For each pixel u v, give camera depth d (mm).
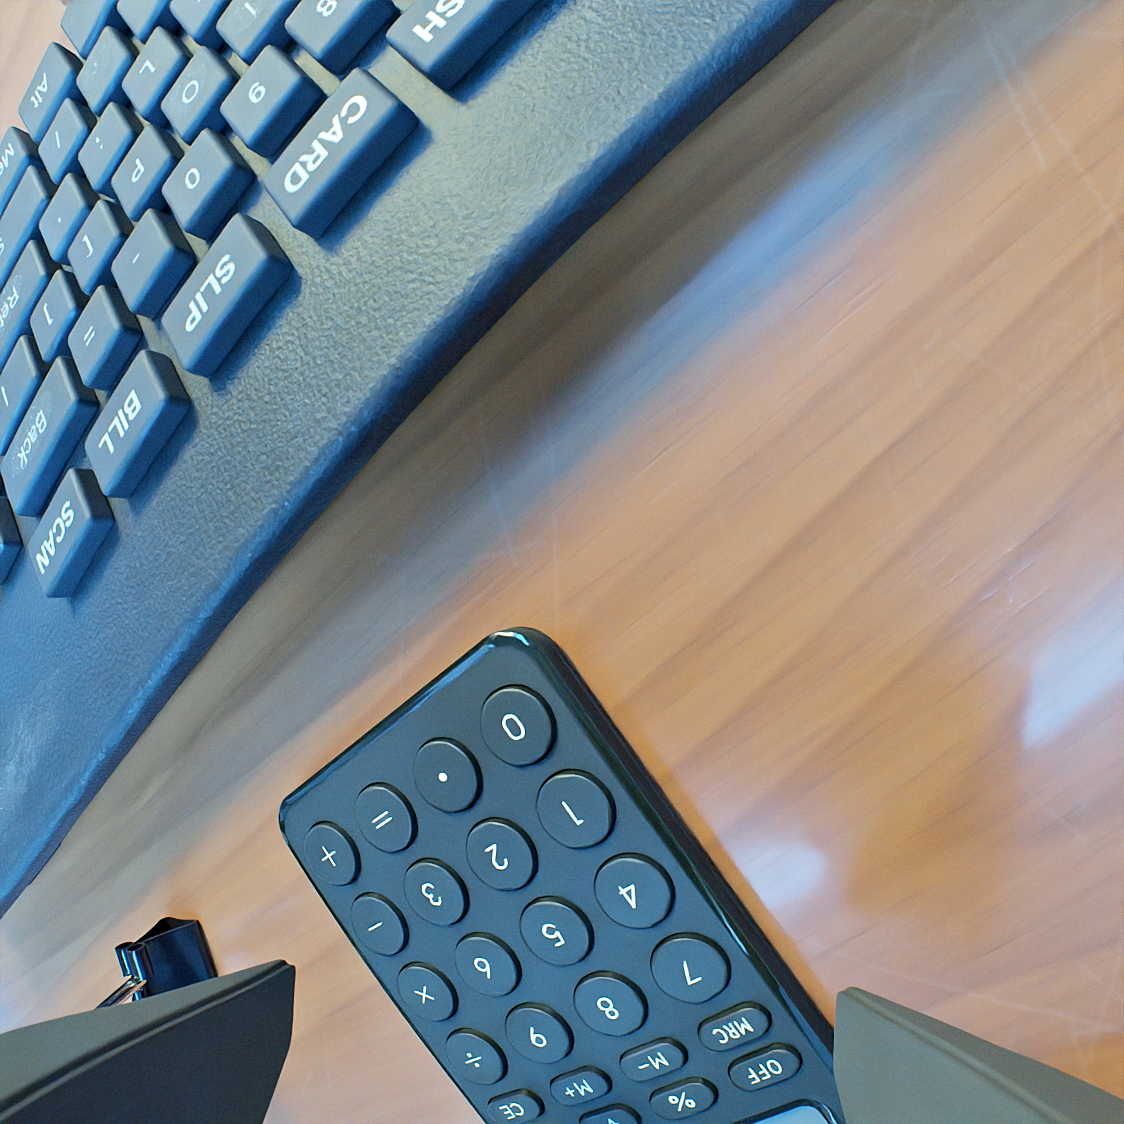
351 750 123
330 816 125
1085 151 81
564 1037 108
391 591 127
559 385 113
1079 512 85
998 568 90
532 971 111
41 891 184
